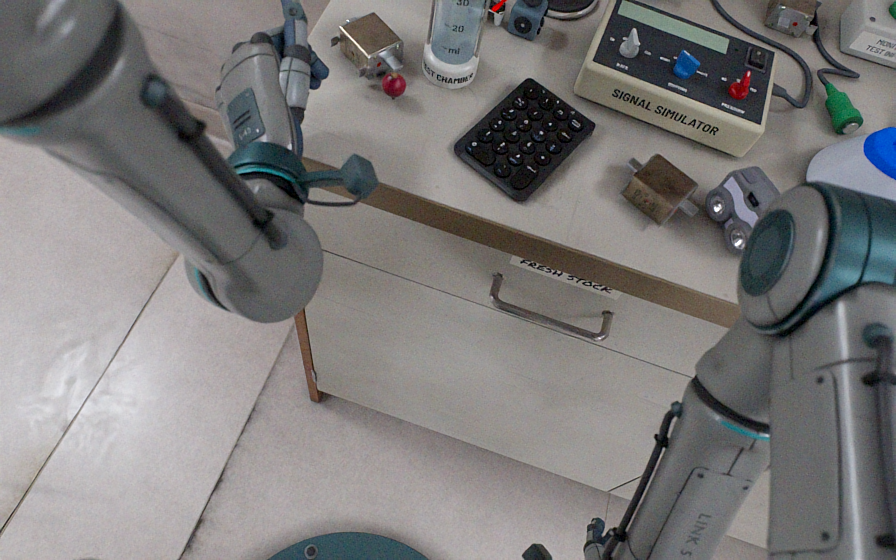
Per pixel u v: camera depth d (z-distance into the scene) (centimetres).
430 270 72.8
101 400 132.7
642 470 109.4
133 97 23.9
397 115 62.2
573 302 69.0
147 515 123.8
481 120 62.0
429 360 96.6
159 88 24.5
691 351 70.1
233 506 126.5
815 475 29.6
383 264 75.1
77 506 123.0
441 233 65.4
